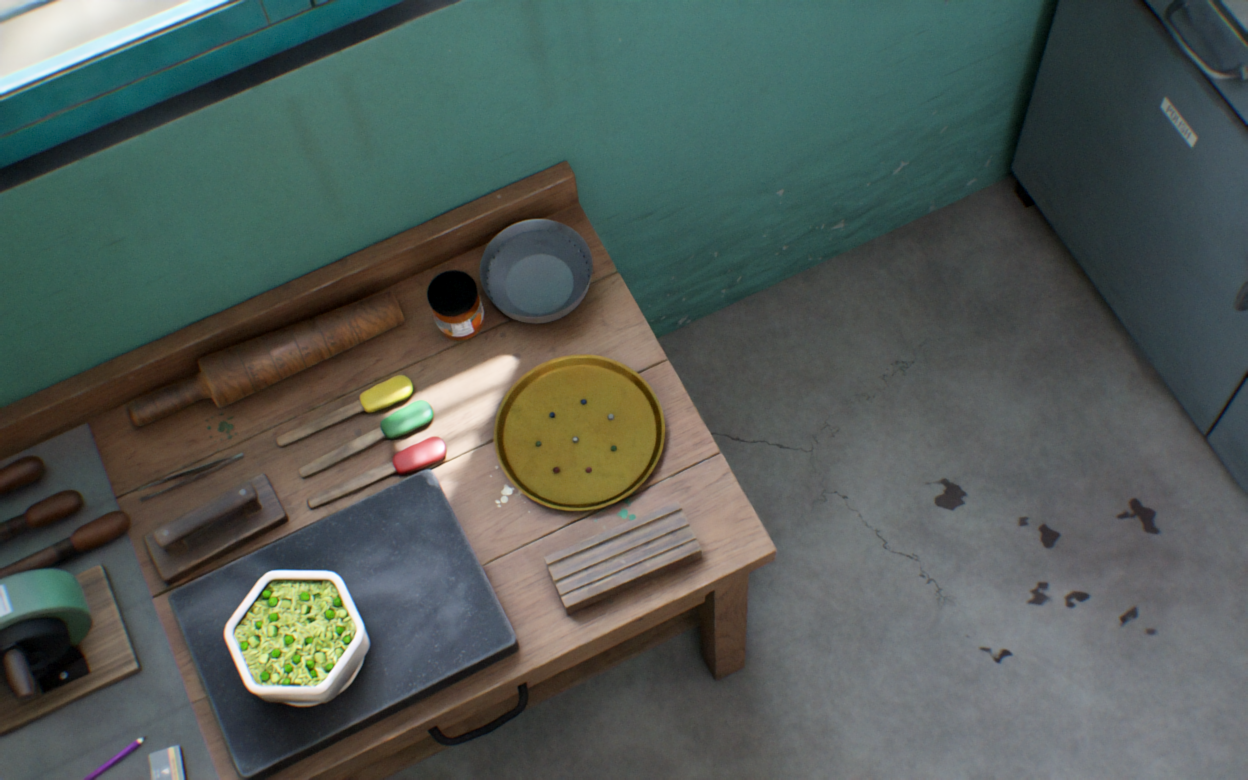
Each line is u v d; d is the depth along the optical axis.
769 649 2.489
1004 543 2.542
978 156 2.718
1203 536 2.529
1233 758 2.377
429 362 2.119
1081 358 2.675
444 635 1.918
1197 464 2.582
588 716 2.460
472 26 1.854
